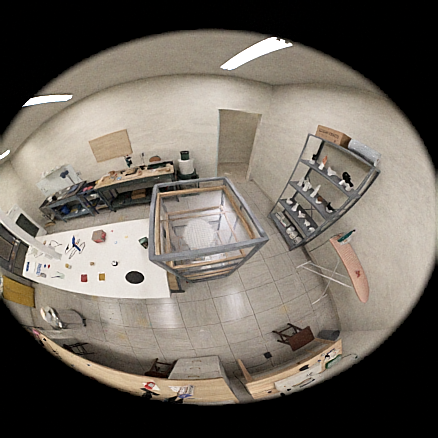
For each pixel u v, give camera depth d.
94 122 1.091
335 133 0.652
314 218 1.666
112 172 2.000
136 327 0.962
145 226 1.167
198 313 1.241
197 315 1.218
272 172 2.435
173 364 0.489
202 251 0.450
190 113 1.564
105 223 2.235
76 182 1.958
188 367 0.410
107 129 1.345
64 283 0.594
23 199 1.008
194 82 0.973
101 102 0.792
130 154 1.981
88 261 0.837
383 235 0.554
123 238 1.057
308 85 0.499
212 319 1.179
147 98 1.087
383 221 0.559
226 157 3.883
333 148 0.959
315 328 0.822
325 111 0.685
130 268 0.860
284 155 1.914
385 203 0.514
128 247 0.995
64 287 0.563
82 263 0.808
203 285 1.541
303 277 1.539
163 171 1.999
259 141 2.299
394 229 0.407
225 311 1.266
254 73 0.647
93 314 0.918
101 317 0.928
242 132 3.121
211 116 1.683
